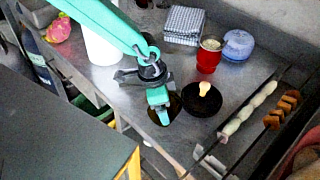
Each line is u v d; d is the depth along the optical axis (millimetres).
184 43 942
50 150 611
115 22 388
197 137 693
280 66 824
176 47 941
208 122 727
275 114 669
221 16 1031
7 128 645
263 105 773
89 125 662
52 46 913
